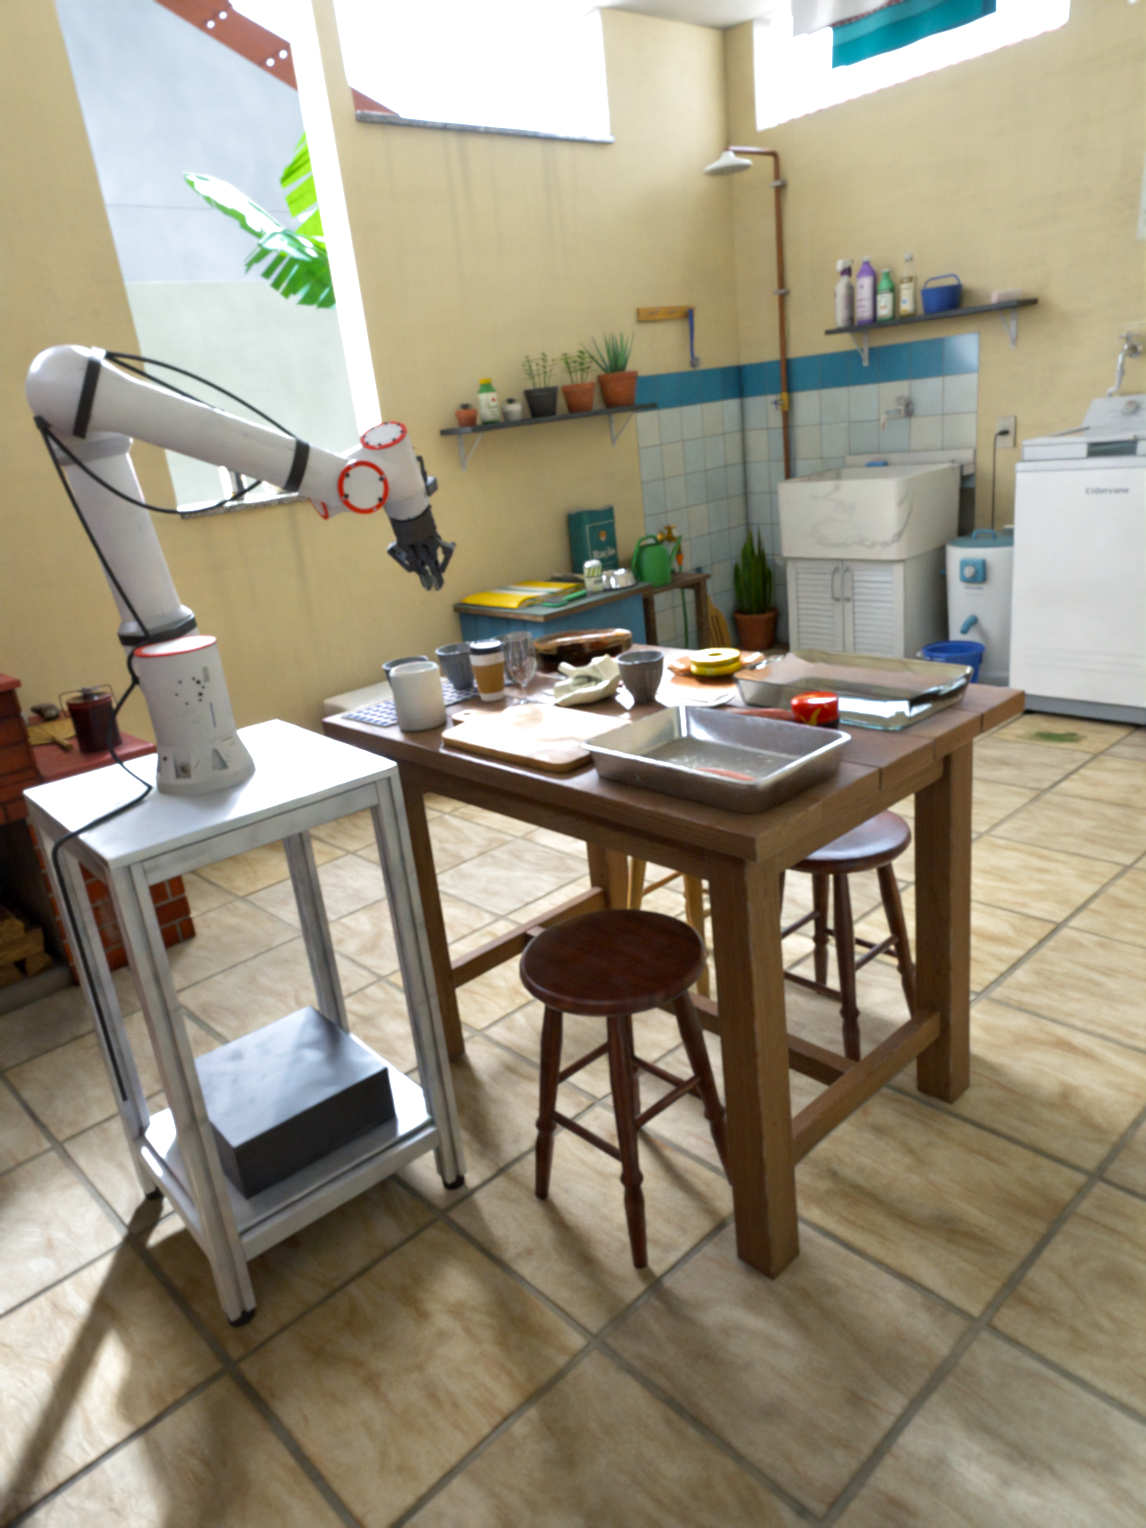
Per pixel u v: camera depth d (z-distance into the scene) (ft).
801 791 4.608
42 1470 4.788
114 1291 5.710
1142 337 12.500
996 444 14.031
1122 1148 5.889
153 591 5.401
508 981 8.237
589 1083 6.913
